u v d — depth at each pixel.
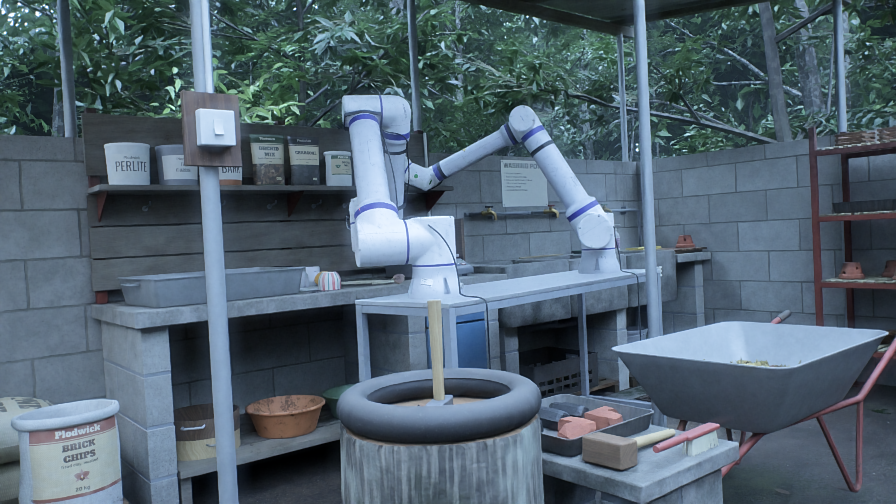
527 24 18.631
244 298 2.742
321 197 3.555
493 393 1.689
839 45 4.101
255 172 3.234
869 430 3.239
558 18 4.858
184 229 3.116
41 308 2.818
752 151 4.619
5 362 2.736
